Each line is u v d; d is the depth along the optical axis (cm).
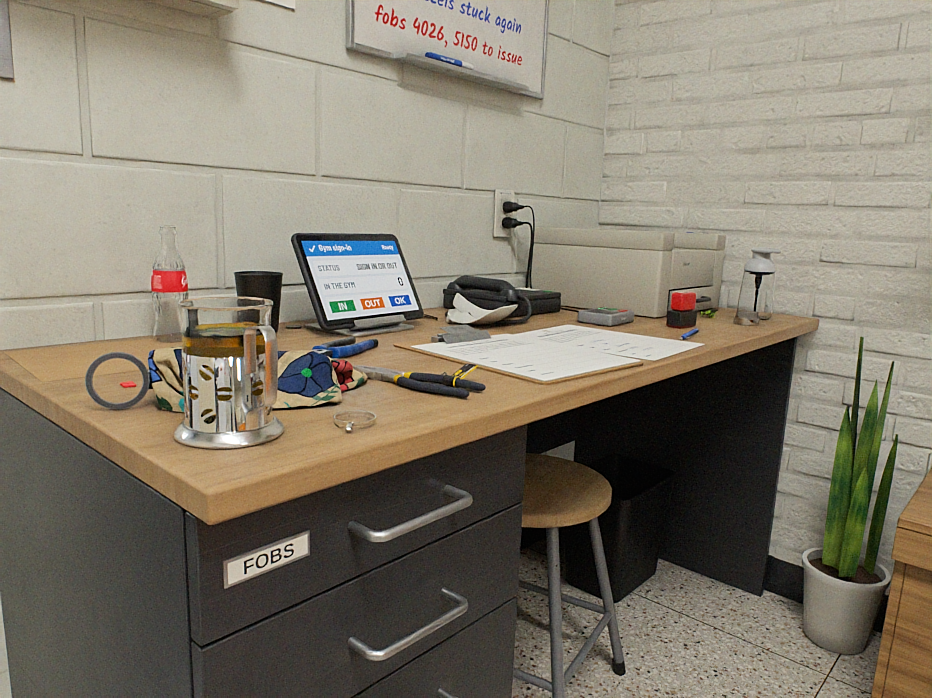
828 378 165.5
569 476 133.2
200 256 112.6
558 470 136.3
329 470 56.4
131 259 104.4
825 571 158.6
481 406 73.5
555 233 164.7
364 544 64.2
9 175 90.9
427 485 69.6
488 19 152.2
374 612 66.6
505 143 165.7
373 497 64.1
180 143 107.3
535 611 167.7
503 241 171.1
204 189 111.3
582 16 181.0
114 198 101.2
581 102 186.9
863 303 158.4
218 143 111.9
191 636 53.7
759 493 174.9
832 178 159.8
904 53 147.3
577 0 178.3
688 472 187.5
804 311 167.0
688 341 121.3
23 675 93.9
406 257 147.3
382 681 69.2
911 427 154.4
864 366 159.4
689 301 136.8
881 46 149.5
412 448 63.4
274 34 116.2
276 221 122.2
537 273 169.8
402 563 68.6
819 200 161.7
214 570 52.6
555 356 99.8
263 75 116.0
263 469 53.0
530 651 151.9
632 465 192.2
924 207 148.1
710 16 174.2
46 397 71.5
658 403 191.2
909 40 146.1
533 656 150.2
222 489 49.3
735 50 170.6
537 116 174.1
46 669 84.9
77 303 100.0
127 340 102.8
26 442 78.6
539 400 78.0
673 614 168.6
